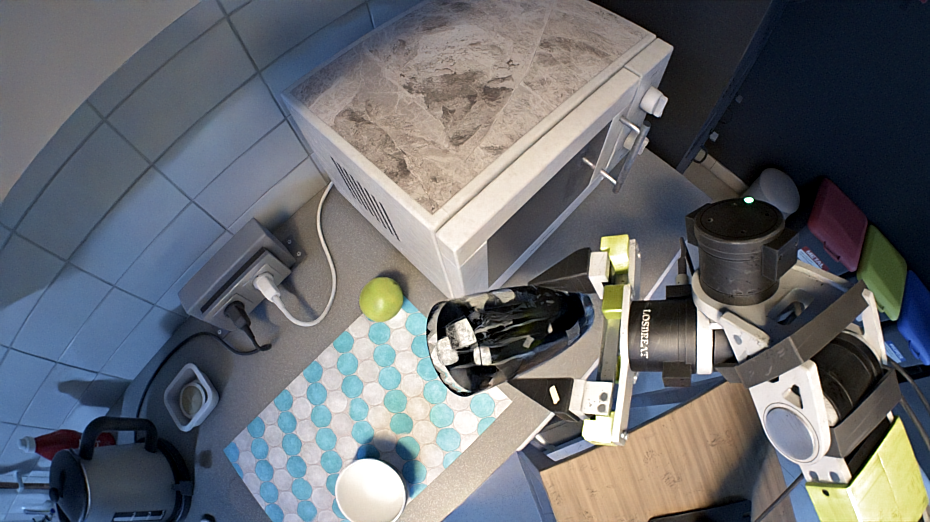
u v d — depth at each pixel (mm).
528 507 1229
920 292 920
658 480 463
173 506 465
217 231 594
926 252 894
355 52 487
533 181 395
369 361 589
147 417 560
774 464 444
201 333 613
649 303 261
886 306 933
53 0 84
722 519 418
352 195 600
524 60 455
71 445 423
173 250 536
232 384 584
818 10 800
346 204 707
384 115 431
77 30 104
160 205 469
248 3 383
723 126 1498
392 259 657
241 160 546
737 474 449
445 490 507
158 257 517
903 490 107
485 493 1261
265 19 417
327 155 514
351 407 562
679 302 248
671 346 234
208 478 517
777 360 149
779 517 407
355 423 552
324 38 510
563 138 405
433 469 520
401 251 626
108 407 571
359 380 578
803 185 1321
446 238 366
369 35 504
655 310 250
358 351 596
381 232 647
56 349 410
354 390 572
